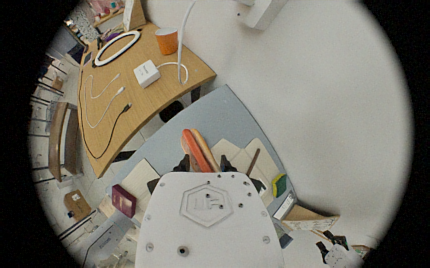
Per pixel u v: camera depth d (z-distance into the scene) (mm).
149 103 195
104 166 120
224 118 253
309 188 225
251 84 203
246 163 254
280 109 185
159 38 139
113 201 96
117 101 156
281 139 243
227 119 255
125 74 165
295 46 67
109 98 143
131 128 172
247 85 215
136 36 150
